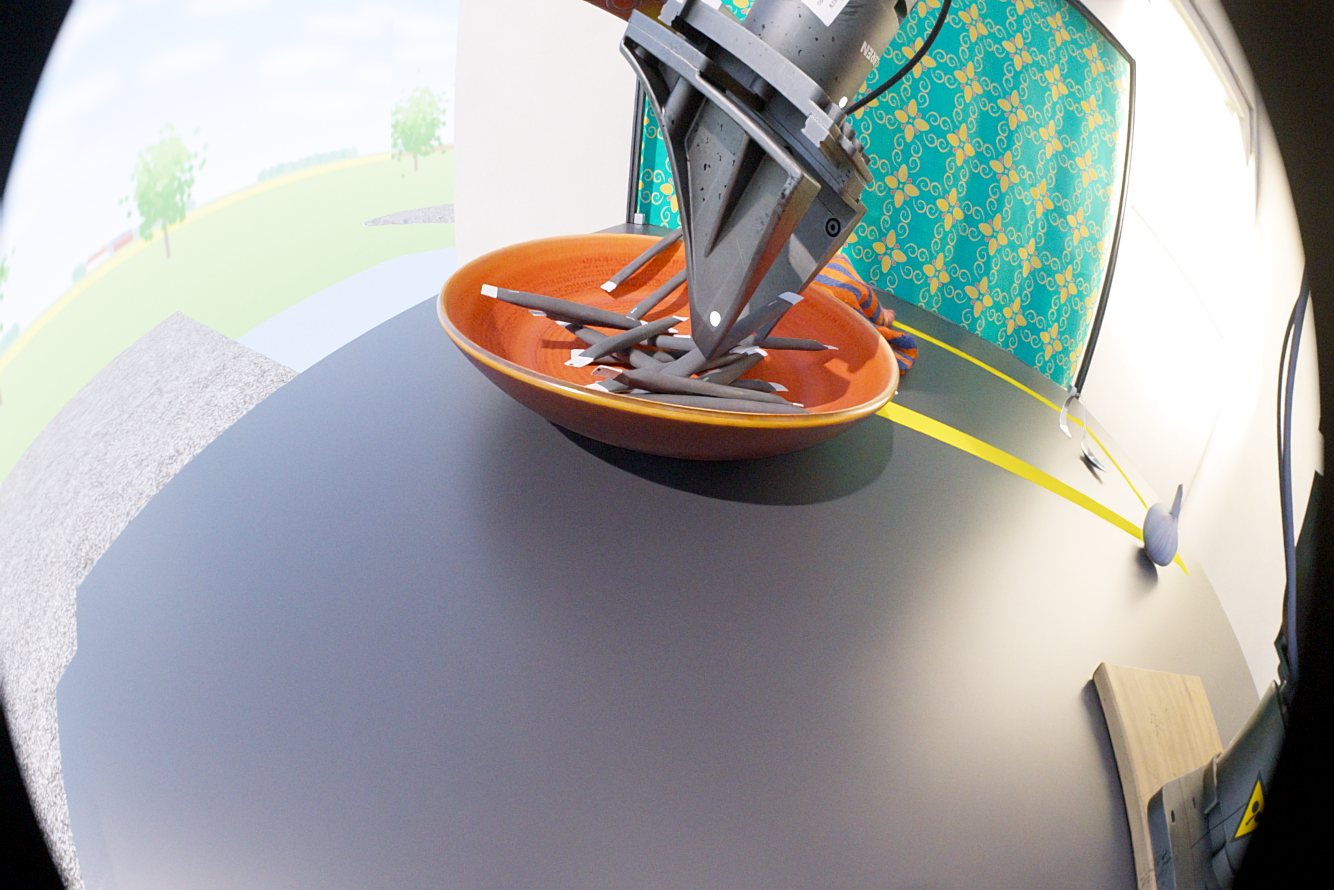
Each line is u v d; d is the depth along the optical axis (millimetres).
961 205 568
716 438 122
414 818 68
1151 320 383
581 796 82
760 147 117
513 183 876
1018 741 83
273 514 123
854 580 142
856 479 193
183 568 85
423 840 65
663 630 121
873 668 113
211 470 130
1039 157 431
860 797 82
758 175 127
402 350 250
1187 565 138
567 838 74
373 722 82
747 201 133
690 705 103
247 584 96
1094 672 90
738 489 177
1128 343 452
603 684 106
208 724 55
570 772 86
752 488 179
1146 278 360
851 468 201
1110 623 112
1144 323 402
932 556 154
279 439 160
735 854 74
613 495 165
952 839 67
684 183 146
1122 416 520
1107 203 359
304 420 176
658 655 115
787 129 139
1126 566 147
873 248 684
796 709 103
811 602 133
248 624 86
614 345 201
